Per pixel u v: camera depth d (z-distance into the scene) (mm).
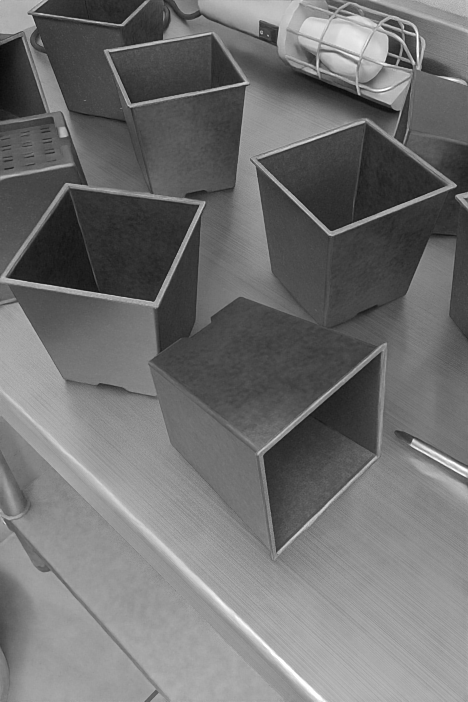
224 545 363
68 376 435
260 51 726
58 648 1213
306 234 413
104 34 577
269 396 322
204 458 366
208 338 364
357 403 374
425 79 505
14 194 439
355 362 329
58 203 411
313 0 656
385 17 661
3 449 1209
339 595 344
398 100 622
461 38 619
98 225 434
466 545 359
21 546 1342
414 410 416
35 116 475
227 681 960
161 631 1008
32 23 842
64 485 1174
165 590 1047
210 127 517
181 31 764
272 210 444
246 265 507
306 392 320
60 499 1156
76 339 398
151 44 542
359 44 618
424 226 426
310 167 458
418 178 430
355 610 338
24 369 448
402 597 342
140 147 513
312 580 349
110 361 408
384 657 324
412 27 607
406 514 371
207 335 366
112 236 437
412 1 652
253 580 350
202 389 334
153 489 387
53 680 1179
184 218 414
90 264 458
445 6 639
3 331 471
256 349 350
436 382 429
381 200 469
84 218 434
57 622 1243
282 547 357
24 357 455
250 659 348
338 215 497
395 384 429
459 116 481
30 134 470
